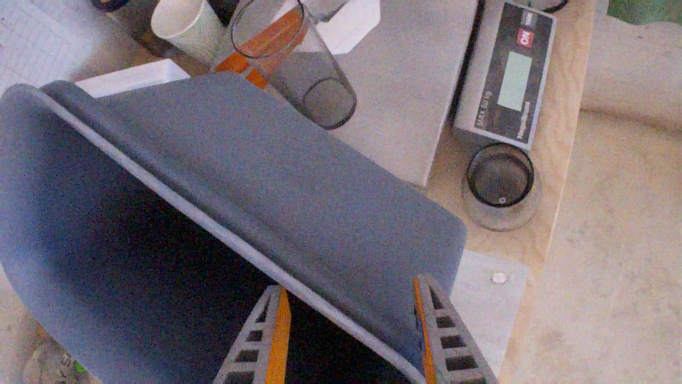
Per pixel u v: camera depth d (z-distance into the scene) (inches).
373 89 21.88
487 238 21.44
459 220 10.50
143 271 10.56
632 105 47.70
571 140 21.40
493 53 21.83
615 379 44.95
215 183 7.81
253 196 8.03
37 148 8.06
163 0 24.95
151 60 29.78
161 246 11.21
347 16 23.08
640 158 49.55
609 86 46.10
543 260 20.52
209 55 26.52
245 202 7.80
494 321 20.48
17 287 9.30
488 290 20.87
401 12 22.50
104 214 10.87
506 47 21.88
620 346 45.64
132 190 11.34
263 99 10.99
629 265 47.35
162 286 10.49
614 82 45.06
